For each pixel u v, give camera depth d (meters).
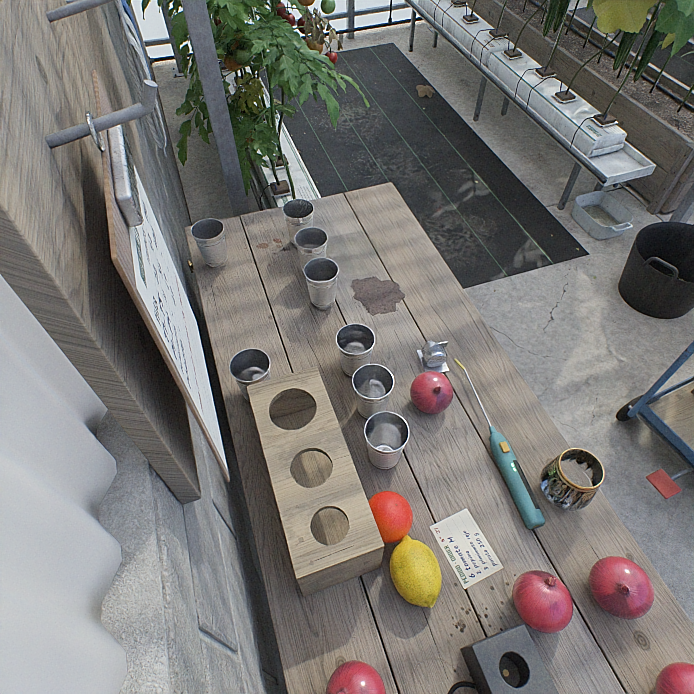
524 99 2.744
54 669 0.268
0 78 0.267
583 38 3.160
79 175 0.375
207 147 3.090
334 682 0.669
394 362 1.055
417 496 0.880
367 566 0.771
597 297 2.301
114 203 0.305
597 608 0.774
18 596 0.268
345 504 0.746
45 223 0.268
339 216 1.351
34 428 0.333
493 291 2.332
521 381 1.023
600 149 2.401
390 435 0.912
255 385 0.876
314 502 0.749
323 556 0.702
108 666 0.325
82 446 0.385
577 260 2.450
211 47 1.192
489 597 0.783
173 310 0.435
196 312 1.368
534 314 2.244
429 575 0.741
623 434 1.882
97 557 0.360
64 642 0.280
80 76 0.503
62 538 0.318
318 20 1.650
